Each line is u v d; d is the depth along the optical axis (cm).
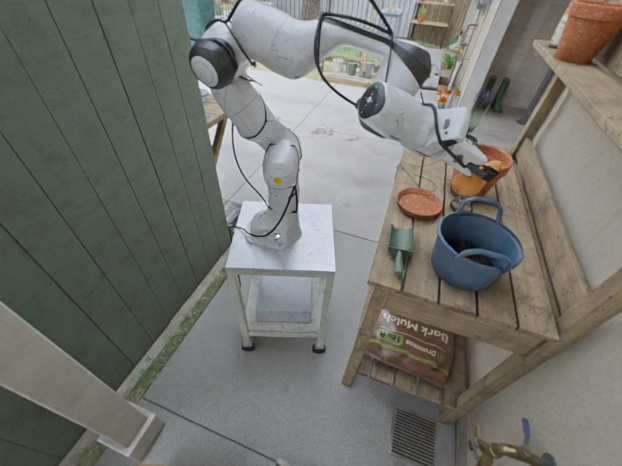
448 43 680.8
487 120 383.8
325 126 347.8
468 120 54.3
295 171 86.5
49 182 85.4
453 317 85.2
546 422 80.9
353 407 137.1
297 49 59.1
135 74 101.6
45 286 92.6
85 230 100.0
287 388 141.5
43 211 86.0
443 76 515.9
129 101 102.4
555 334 73.6
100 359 122.2
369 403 138.6
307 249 111.6
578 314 69.6
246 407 134.9
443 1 636.6
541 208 102.5
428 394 124.1
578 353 76.8
